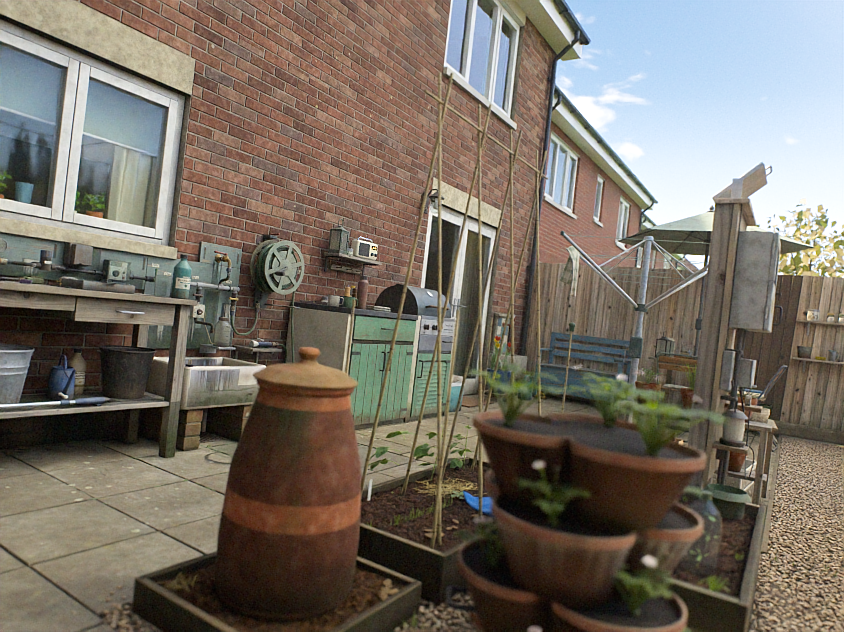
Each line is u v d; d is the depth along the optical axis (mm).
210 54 3695
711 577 1587
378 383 4508
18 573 1737
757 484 2753
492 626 1194
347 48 4740
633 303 3838
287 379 1554
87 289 2734
